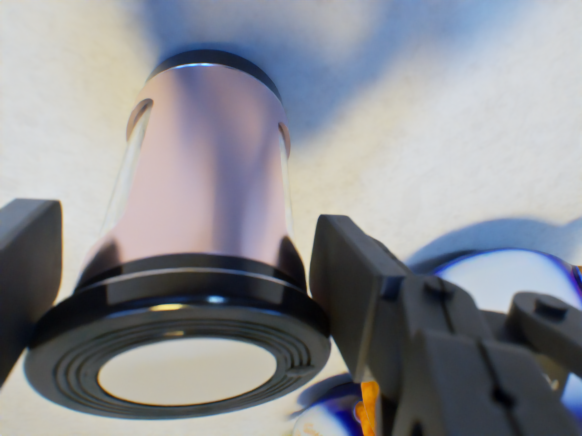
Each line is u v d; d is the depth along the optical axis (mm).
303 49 144
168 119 105
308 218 210
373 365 73
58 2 120
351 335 79
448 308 62
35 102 140
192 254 77
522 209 238
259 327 76
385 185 202
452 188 213
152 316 67
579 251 287
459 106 174
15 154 154
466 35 151
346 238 87
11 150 152
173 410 99
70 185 169
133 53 134
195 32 133
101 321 65
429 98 169
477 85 168
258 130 113
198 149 97
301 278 94
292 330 79
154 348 75
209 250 79
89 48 131
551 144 202
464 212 230
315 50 145
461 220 235
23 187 165
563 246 278
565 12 151
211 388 93
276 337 80
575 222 259
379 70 155
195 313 68
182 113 107
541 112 185
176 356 79
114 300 66
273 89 142
